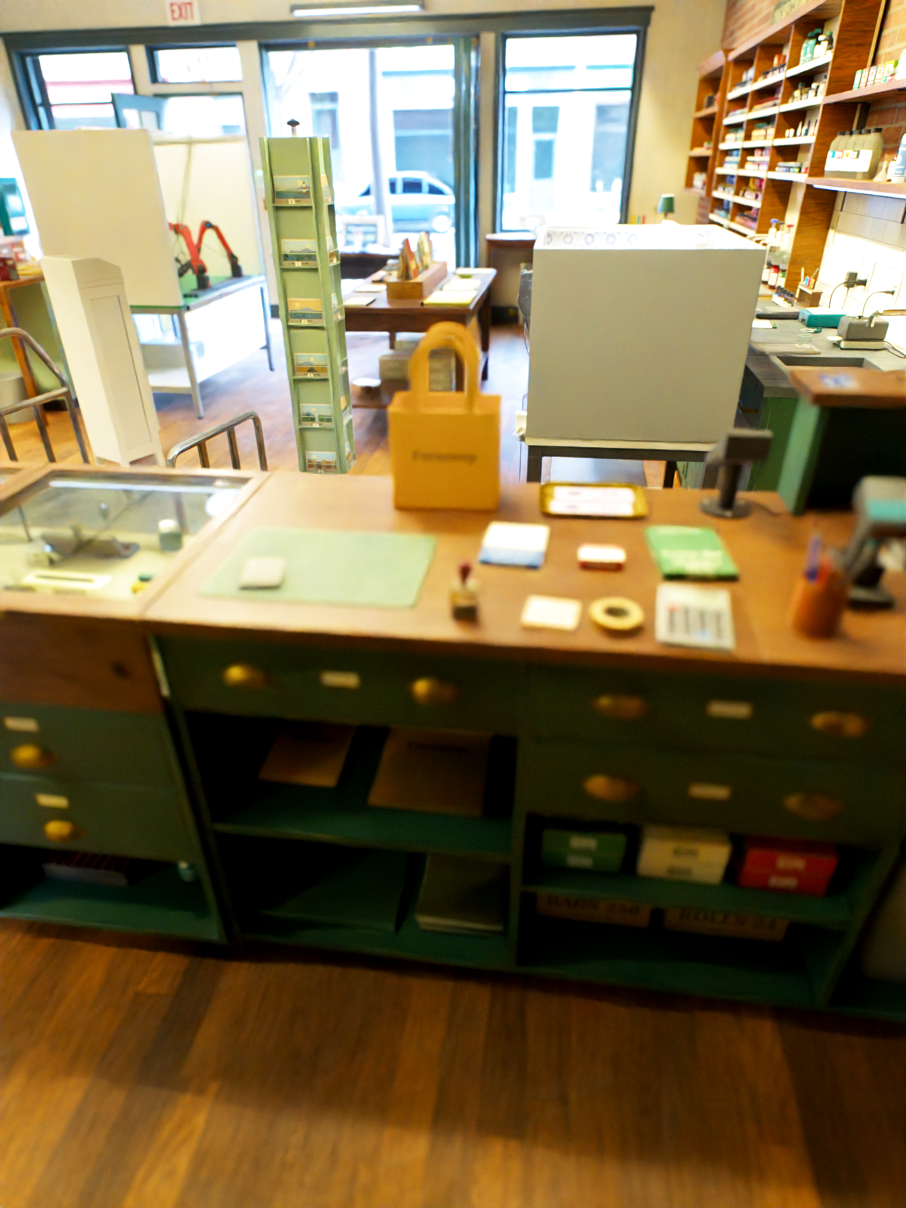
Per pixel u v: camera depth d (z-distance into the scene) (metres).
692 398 2.302
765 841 1.321
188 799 1.342
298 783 1.489
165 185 5.677
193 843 1.402
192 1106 1.384
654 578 1.213
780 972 1.481
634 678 1.086
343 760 1.536
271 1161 1.306
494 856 1.337
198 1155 1.315
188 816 1.363
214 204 5.689
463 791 1.440
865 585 1.137
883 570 1.120
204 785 1.356
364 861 1.710
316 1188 1.271
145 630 1.144
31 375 4.826
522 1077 1.420
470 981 1.588
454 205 7.164
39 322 4.988
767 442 1.297
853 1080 1.408
